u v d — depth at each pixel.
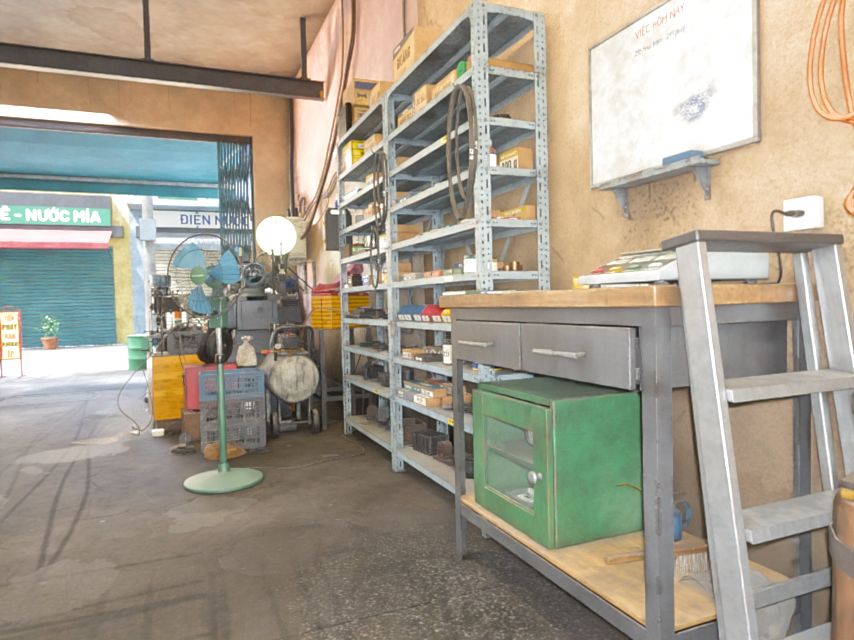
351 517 2.454
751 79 1.481
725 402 1.045
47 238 13.959
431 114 2.706
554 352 1.373
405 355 3.003
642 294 1.151
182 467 3.292
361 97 3.751
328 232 3.970
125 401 5.709
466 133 2.375
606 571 1.450
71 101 6.293
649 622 1.206
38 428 4.498
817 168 1.350
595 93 2.024
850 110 1.223
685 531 1.741
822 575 1.180
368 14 4.295
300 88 5.431
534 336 1.526
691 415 1.706
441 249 3.177
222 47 5.988
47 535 2.339
